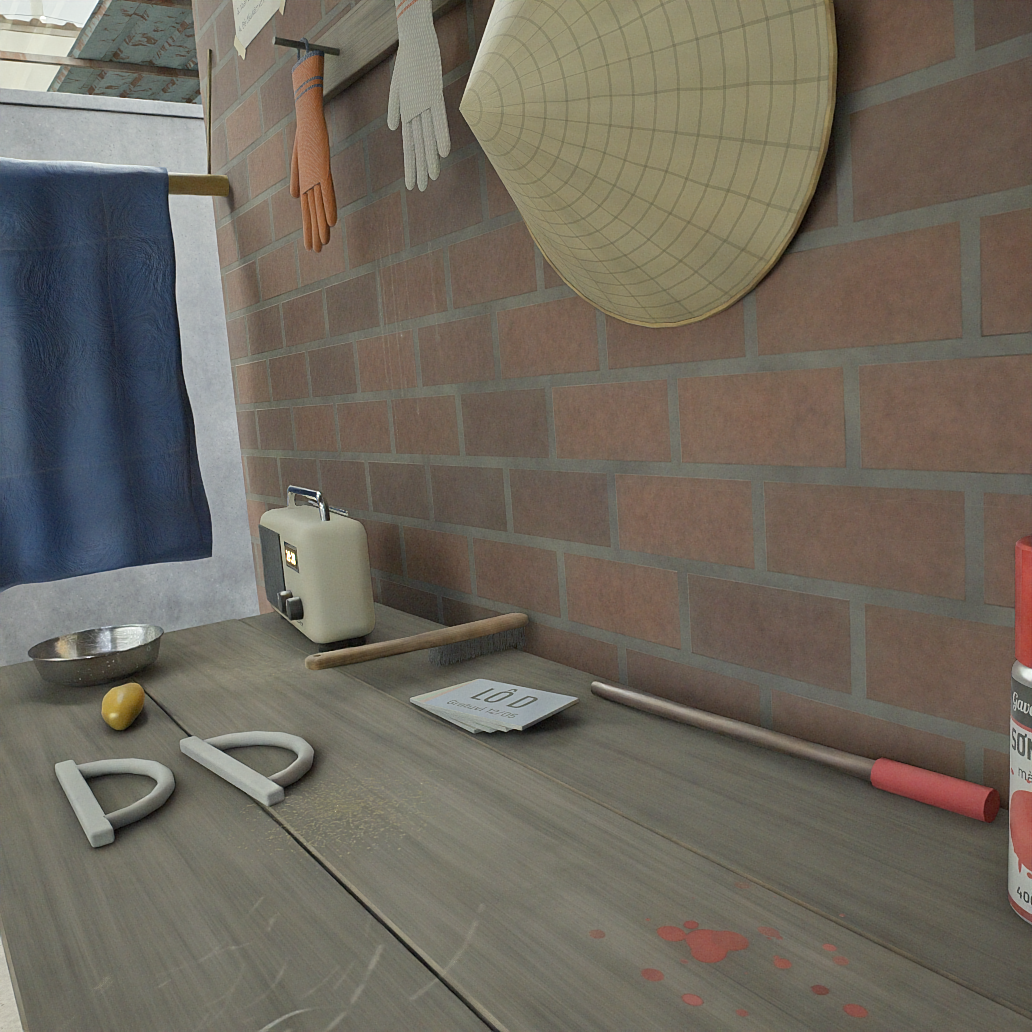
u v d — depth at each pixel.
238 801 0.707
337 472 1.496
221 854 0.623
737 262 0.732
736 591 0.814
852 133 0.655
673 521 0.867
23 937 0.535
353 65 1.220
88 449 1.601
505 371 1.060
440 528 1.240
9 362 1.531
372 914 0.544
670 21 0.640
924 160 0.614
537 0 0.676
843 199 0.669
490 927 0.513
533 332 1.005
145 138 2.804
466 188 1.073
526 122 0.684
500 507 1.110
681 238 0.728
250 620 1.313
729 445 0.796
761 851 0.574
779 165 0.667
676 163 0.681
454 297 1.128
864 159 0.651
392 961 0.490
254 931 0.527
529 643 1.100
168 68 5.089
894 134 0.629
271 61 1.487
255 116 1.575
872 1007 0.422
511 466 1.078
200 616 3.010
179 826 0.670
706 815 0.627
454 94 1.065
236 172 1.688
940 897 0.506
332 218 1.203
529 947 0.492
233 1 1.583
